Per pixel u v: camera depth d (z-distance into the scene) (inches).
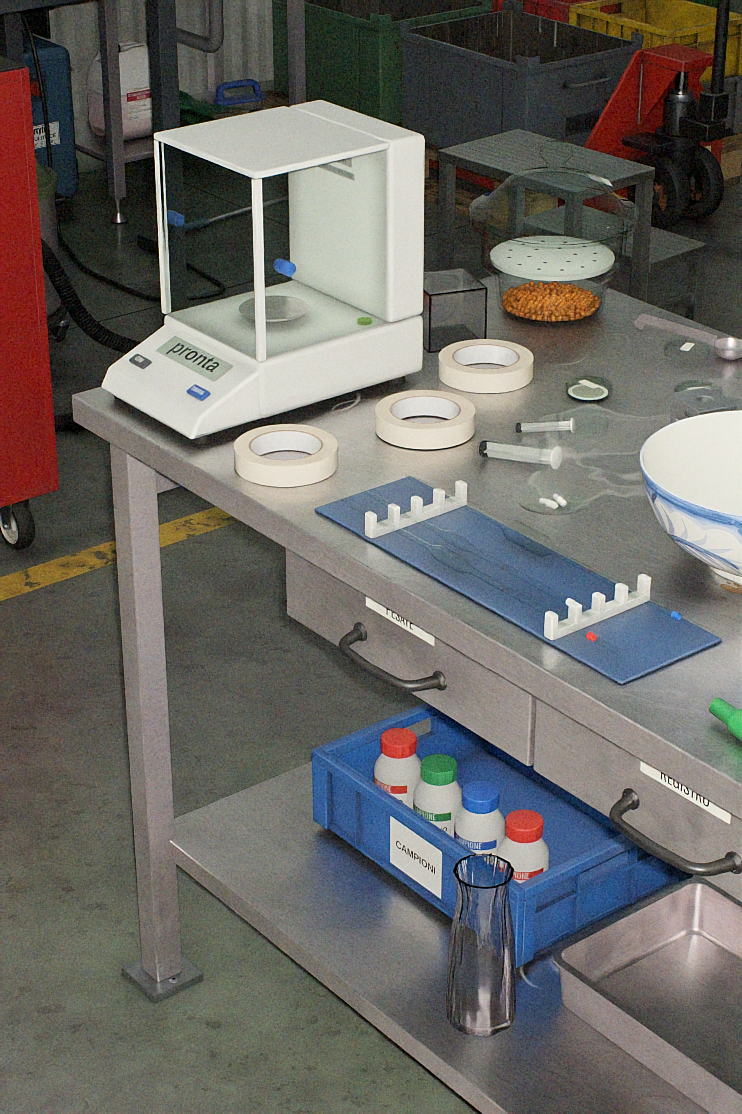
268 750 135.46
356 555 85.61
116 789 131.55
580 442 95.29
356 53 237.59
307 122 98.07
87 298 207.83
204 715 139.23
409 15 253.30
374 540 86.43
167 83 184.62
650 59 220.40
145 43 243.42
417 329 100.29
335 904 105.92
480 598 82.04
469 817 104.27
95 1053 109.80
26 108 144.60
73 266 216.02
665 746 73.37
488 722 83.29
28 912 120.46
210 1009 112.92
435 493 88.24
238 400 95.34
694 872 73.54
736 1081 94.09
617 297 111.59
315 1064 109.03
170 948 113.74
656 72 220.32
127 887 122.55
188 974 114.77
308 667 144.69
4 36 203.66
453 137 228.94
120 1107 106.20
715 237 223.51
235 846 110.35
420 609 82.66
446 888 104.22
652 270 191.12
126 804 130.08
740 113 235.81
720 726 74.07
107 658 145.83
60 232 222.72
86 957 116.84
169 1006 113.14
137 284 211.27
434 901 105.06
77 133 233.74
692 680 76.84
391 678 84.88
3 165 145.08
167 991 113.63
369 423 97.20
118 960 116.61
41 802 130.29
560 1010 98.65
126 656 106.08
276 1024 111.82
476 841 107.14
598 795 79.08
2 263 147.81
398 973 101.10
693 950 102.37
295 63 234.49
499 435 95.99
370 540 86.53
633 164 187.27
